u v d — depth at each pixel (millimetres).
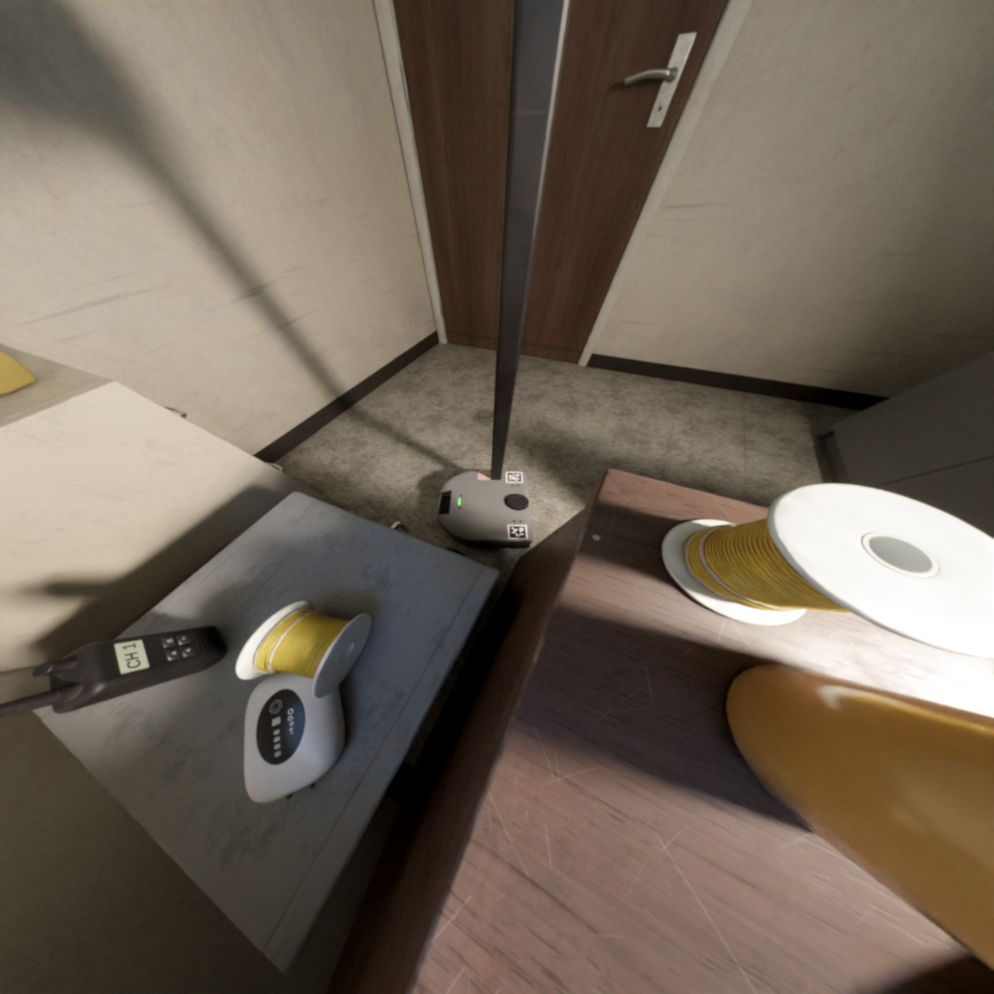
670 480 1028
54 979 218
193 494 548
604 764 121
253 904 196
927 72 582
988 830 62
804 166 736
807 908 97
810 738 97
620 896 100
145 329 679
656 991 89
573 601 164
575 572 175
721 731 127
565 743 126
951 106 603
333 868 205
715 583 151
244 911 194
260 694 245
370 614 315
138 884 282
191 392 815
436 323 1665
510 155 215
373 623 309
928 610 90
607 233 1008
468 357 1672
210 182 657
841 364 1103
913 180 697
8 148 455
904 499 116
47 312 554
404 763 581
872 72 602
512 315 342
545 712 133
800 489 121
